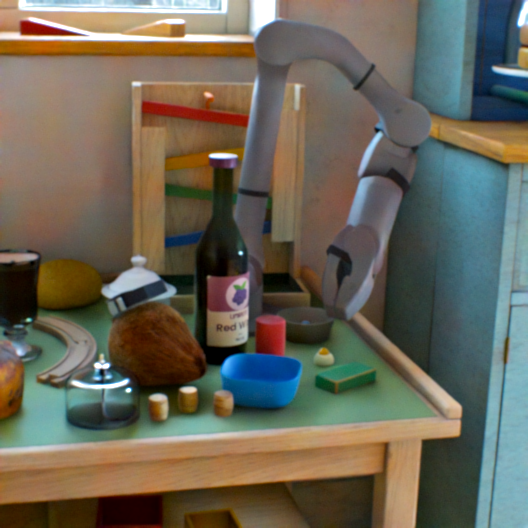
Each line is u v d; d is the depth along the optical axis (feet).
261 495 6.168
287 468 4.234
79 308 5.526
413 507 4.390
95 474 4.041
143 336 4.306
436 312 5.710
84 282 5.487
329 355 4.772
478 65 6.219
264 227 5.752
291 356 4.878
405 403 4.346
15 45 5.529
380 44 6.082
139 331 4.316
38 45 5.557
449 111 5.679
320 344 5.057
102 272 6.052
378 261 4.850
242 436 3.990
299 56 4.837
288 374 4.444
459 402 5.451
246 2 6.482
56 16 6.234
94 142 5.844
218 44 5.784
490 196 5.009
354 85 4.942
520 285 4.991
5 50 5.523
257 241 5.120
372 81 4.898
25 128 5.734
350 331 5.265
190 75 5.870
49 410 4.173
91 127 5.818
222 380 4.222
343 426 4.102
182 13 6.407
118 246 6.034
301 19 5.934
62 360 4.633
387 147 4.973
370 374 4.547
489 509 5.297
